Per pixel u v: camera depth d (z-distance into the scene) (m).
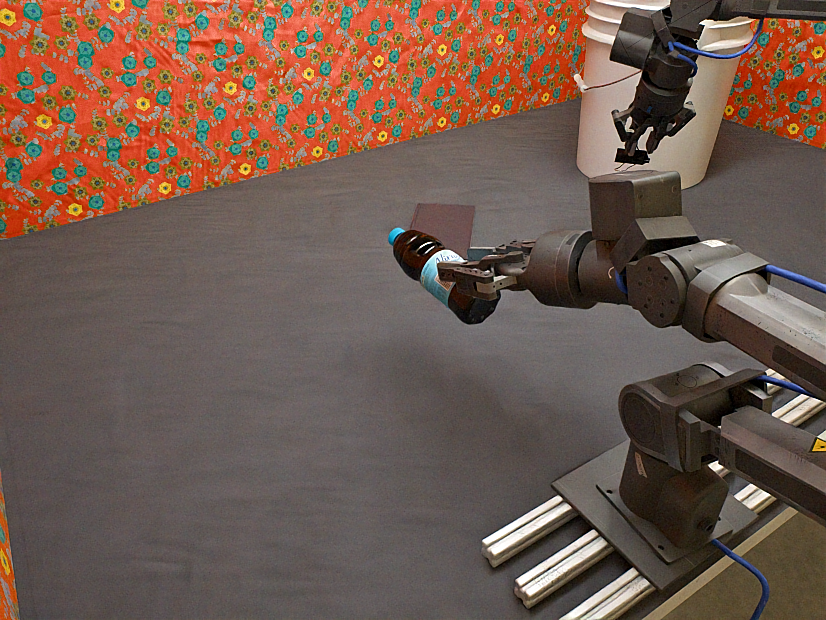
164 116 1.210
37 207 1.167
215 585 0.591
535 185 1.300
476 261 0.674
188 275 1.043
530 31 1.575
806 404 0.738
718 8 0.862
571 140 1.504
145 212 1.240
